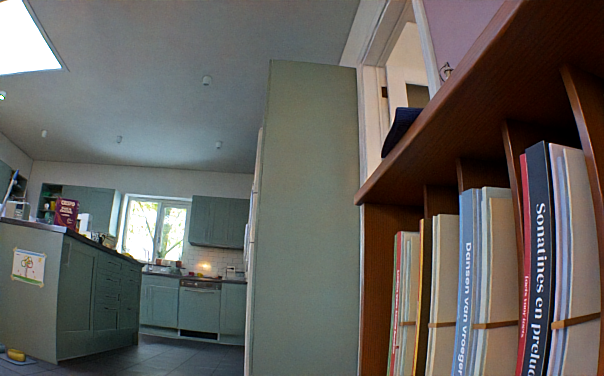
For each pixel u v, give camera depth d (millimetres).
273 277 2027
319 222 2157
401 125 442
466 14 1017
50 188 5549
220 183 6044
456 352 357
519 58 266
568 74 252
